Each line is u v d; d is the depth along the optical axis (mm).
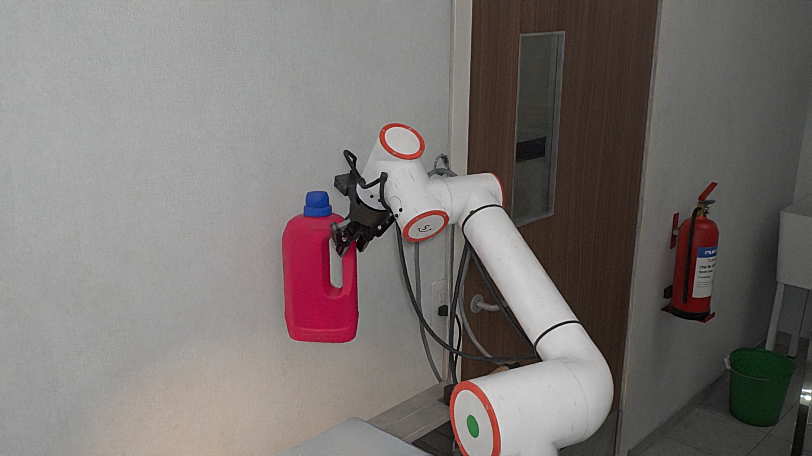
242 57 1473
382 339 1931
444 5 1851
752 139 3501
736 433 3427
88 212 1314
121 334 1405
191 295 1497
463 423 1043
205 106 1436
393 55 1761
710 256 2962
